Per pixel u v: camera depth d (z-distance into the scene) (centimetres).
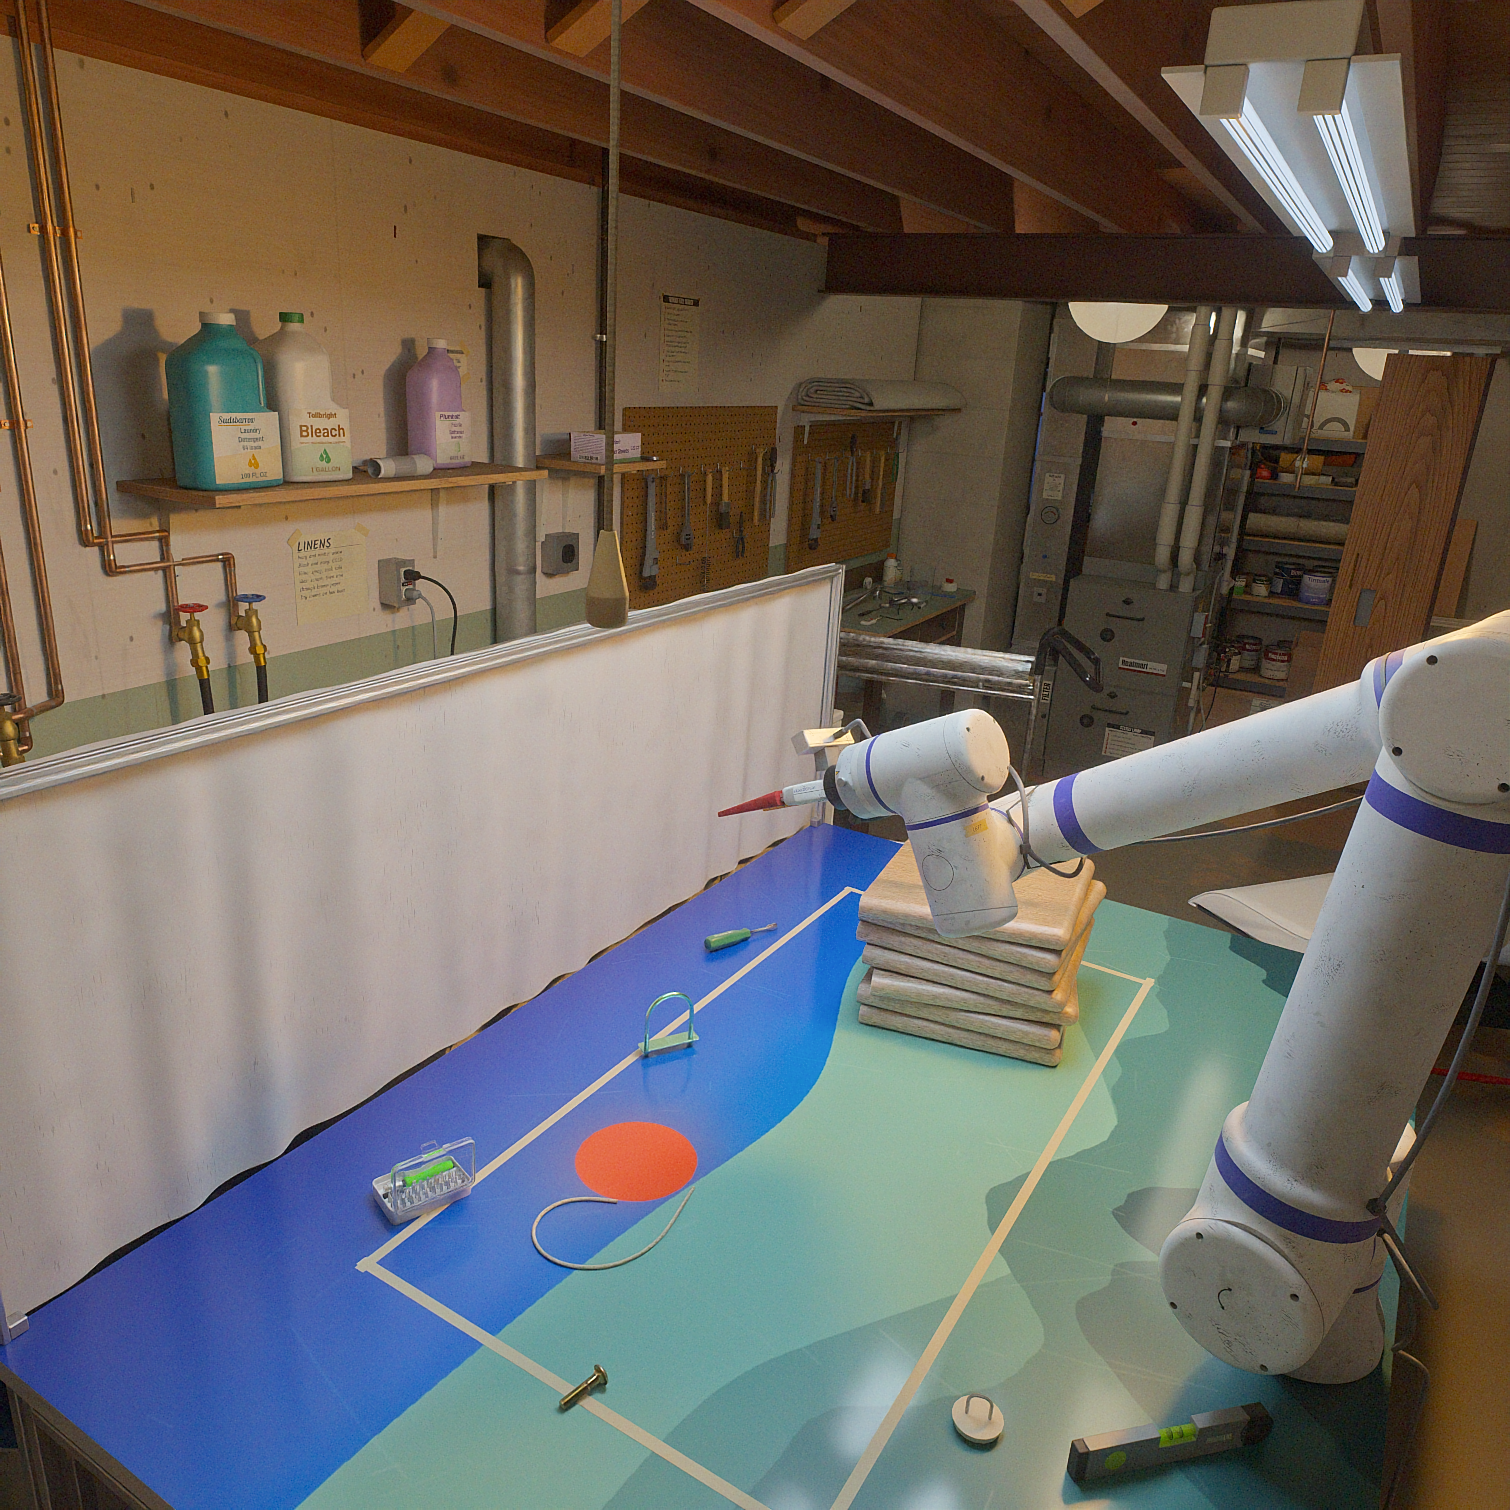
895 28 198.4
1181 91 108.4
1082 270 378.7
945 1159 161.7
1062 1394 125.4
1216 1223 113.5
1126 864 448.5
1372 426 501.3
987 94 240.0
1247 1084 183.3
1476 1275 247.9
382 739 155.4
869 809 139.5
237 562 231.3
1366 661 526.0
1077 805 135.1
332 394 224.8
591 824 200.0
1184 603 488.0
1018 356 491.4
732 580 403.3
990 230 378.6
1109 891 423.9
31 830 117.2
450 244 262.6
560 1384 123.0
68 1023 125.3
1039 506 534.0
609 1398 121.7
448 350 268.5
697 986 202.4
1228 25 99.6
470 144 267.6
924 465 519.8
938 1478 115.1
